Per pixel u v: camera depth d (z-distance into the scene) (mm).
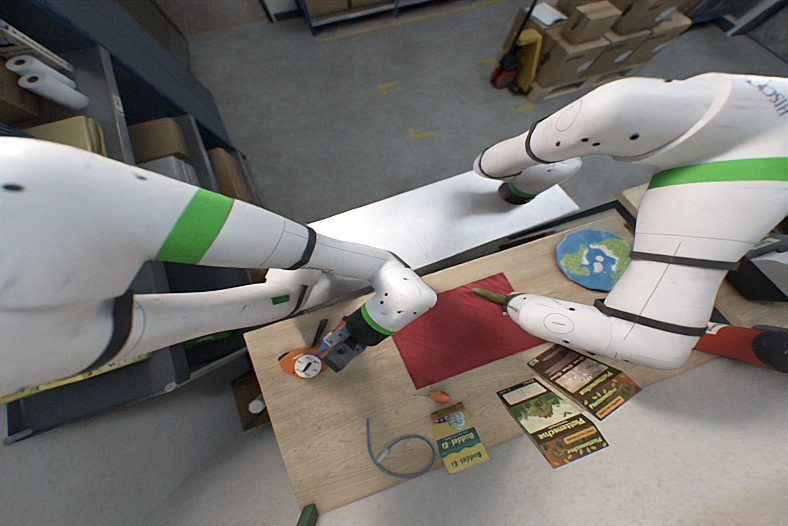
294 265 308
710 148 246
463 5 2352
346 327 429
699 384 551
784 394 467
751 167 234
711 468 386
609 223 715
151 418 823
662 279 292
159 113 1336
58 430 630
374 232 797
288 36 2239
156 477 760
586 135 263
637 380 590
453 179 855
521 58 1806
